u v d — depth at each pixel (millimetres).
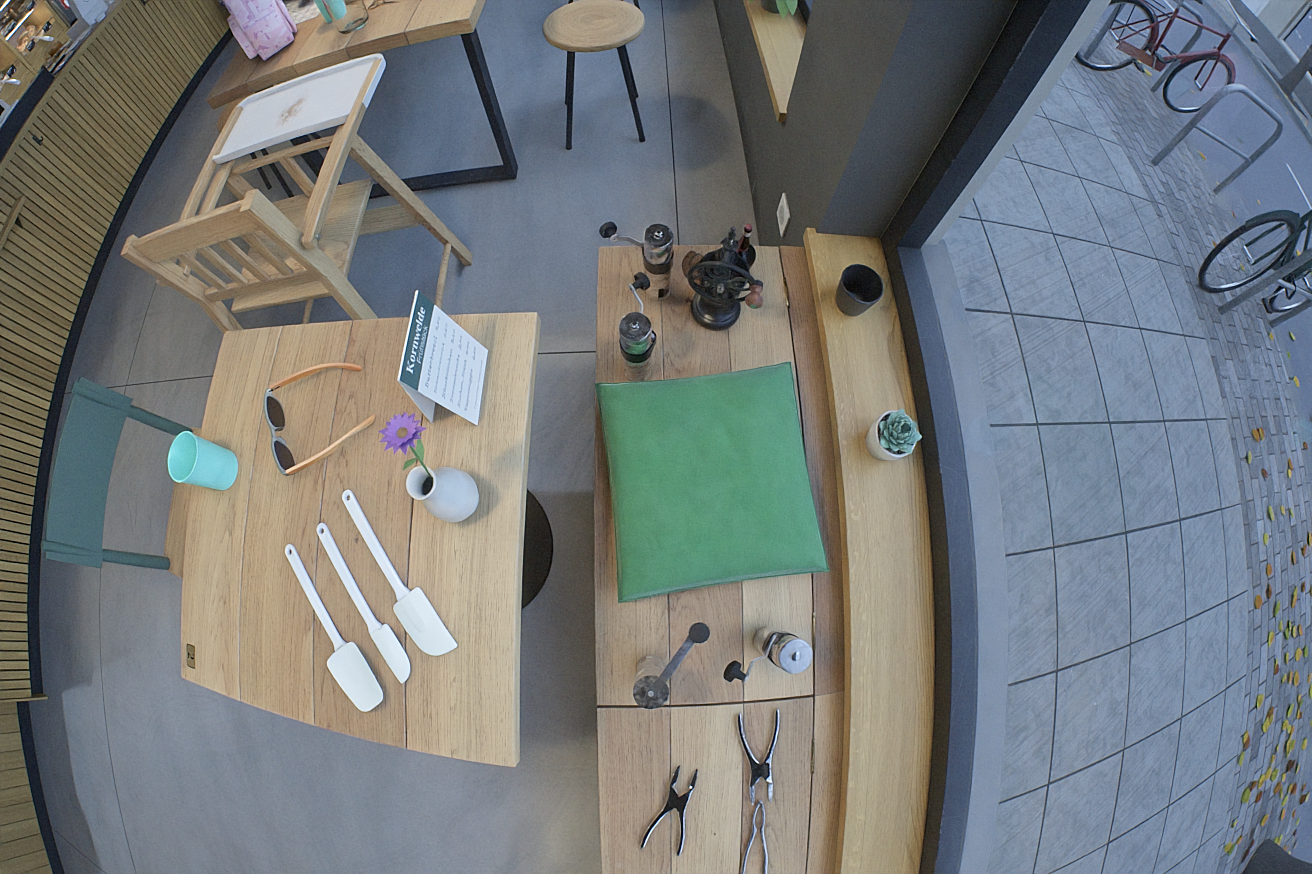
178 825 1020
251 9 771
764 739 794
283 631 579
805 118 981
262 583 597
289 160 901
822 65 828
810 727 797
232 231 675
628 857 732
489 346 686
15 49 1150
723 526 801
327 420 662
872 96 650
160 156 1923
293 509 627
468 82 1847
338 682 546
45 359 1356
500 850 1093
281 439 626
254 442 655
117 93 1454
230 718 1170
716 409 854
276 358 692
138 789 1041
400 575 603
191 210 810
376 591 597
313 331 702
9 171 922
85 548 635
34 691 1048
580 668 1247
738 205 1619
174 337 1555
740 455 825
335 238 990
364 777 1144
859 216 939
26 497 1216
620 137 1715
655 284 959
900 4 498
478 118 1773
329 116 861
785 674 826
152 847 965
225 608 585
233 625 578
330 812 1102
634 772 782
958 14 466
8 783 724
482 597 597
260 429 660
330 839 1073
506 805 1136
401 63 1927
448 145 1736
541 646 1263
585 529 1346
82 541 631
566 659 1253
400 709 555
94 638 1207
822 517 901
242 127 884
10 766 783
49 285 1323
